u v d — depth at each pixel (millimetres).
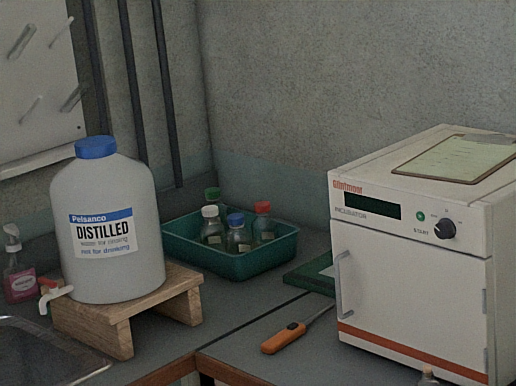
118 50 2600
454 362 1857
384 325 1957
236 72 2702
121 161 2095
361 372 1976
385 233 1890
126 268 2091
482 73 2159
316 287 2306
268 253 2428
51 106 2480
